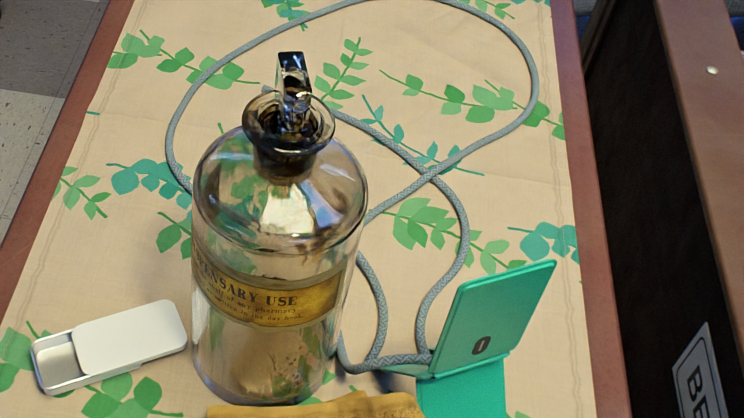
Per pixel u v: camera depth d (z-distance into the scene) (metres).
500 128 0.667
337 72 0.699
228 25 0.731
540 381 0.524
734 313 0.510
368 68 0.704
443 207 0.611
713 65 0.658
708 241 0.575
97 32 0.718
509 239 0.595
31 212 0.589
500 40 0.737
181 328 0.521
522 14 0.763
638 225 0.700
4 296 0.544
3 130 1.734
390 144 0.641
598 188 0.635
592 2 1.502
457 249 0.587
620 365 0.536
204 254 0.430
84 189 0.604
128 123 0.645
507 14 0.762
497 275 0.400
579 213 0.616
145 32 0.719
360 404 0.474
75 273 0.557
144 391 0.505
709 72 0.651
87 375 0.498
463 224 0.595
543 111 0.682
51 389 0.492
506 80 0.704
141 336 0.515
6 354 0.516
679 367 0.585
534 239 0.596
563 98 0.695
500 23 0.744
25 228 0.580
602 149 0.817
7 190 1.632
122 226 0.584
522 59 0.722
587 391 0.522
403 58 0.715
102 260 0.565
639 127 0.731
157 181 0.612
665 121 0.678
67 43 1.918
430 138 0.655
